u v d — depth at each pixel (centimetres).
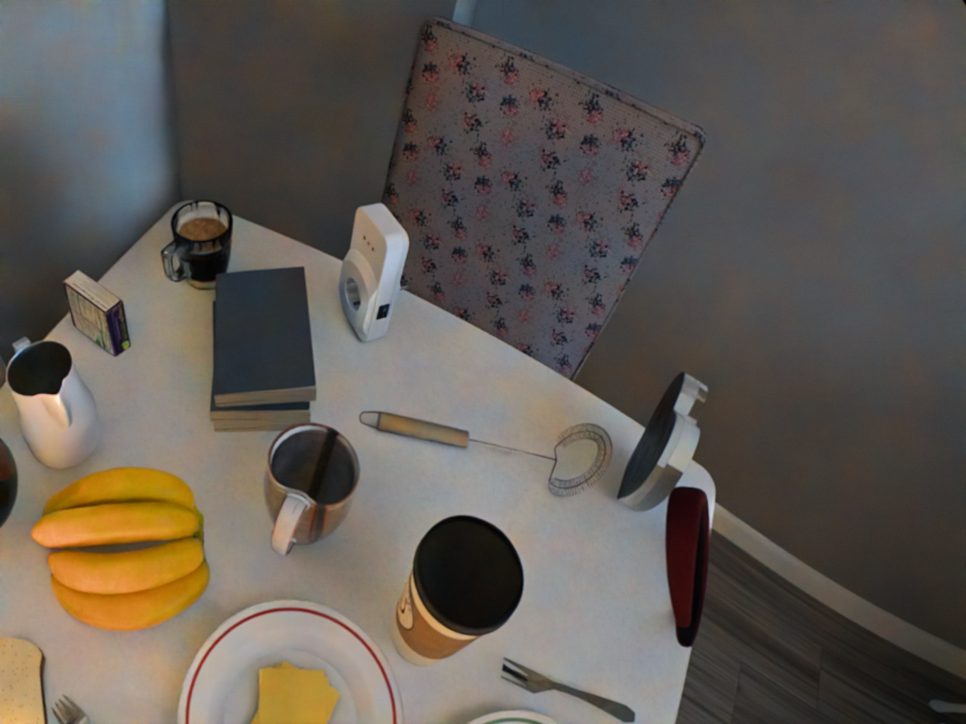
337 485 60.9
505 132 82.3
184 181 151.2
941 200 75.2
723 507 142.0
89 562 54.7
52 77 96.2
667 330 119.1
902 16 65.9
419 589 46.0
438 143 90.7
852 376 97.7
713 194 91.9
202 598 60.8
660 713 54.7
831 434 107.9
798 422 111.1
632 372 134.0
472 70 78.5
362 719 54.9
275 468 59.9
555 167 81.2
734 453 128.4
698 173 91.0
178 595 56.8
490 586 45.5
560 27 87.3
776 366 106.3
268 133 125.7
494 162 87.0
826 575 132.6
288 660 57.7
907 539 112.9
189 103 129.6
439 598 45.4
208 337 74.7
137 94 118.7
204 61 117.8
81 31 95.1
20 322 125.7
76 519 55.4
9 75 87.8
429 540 47.4
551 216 87.3
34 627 59.8
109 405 70.6
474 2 90.9
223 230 73.2
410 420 66.6
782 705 126.3
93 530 54.9
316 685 55.5
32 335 131.5
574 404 70.6
